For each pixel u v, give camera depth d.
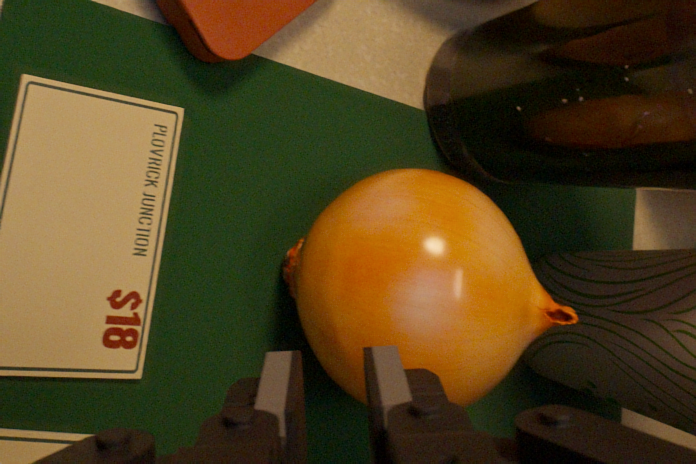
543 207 0.395
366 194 0.284
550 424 0.126
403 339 0.258
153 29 0.293
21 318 0.255
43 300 0.259
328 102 0.332
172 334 0.284
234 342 0.297
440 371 0.259
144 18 0.292
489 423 0.360
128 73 0.286
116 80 0.284
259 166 0.311
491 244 0.271
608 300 0.337
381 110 0.347
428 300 0.258
